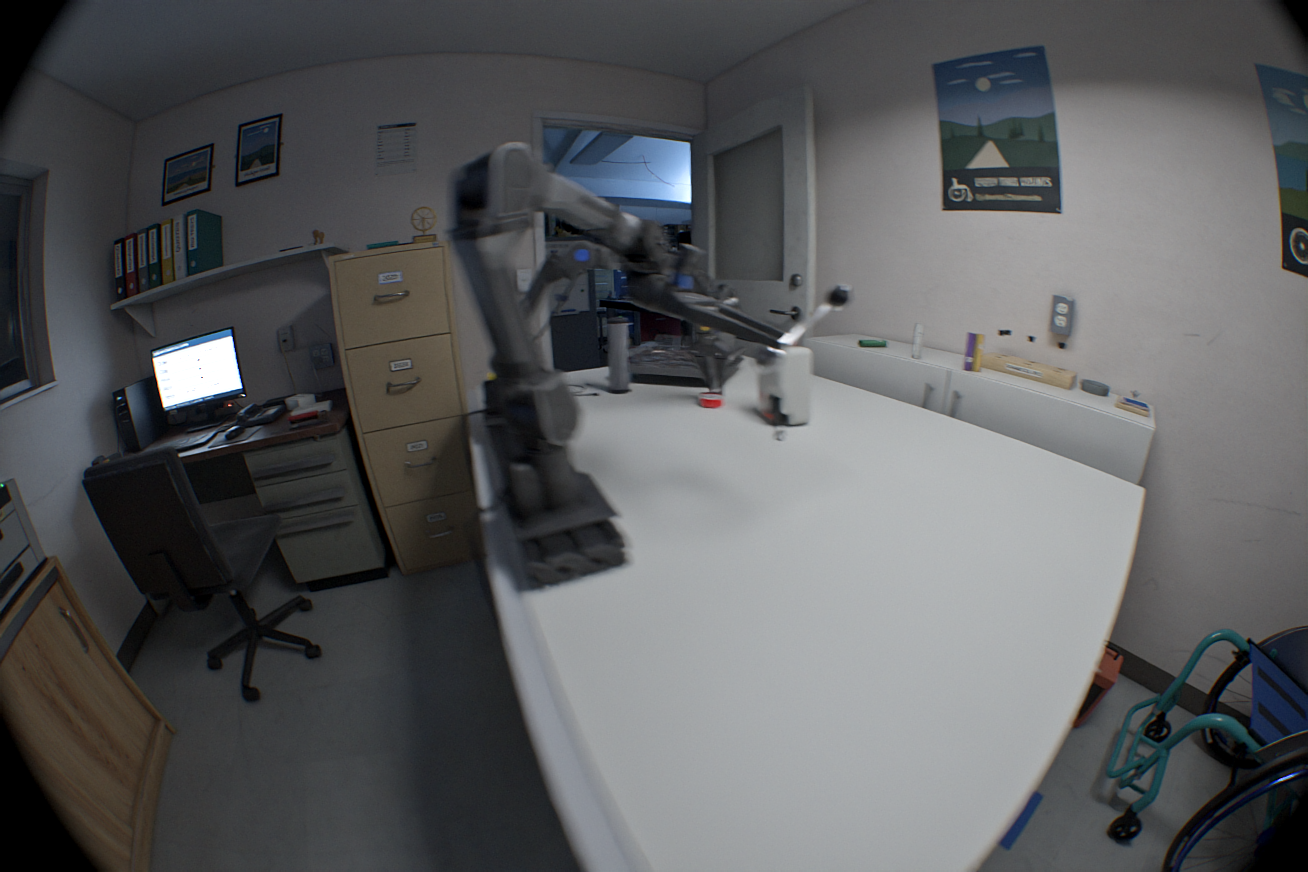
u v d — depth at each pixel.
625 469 0.743
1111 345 0.806
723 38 1.591
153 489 0.511
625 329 1.168
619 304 5.294
